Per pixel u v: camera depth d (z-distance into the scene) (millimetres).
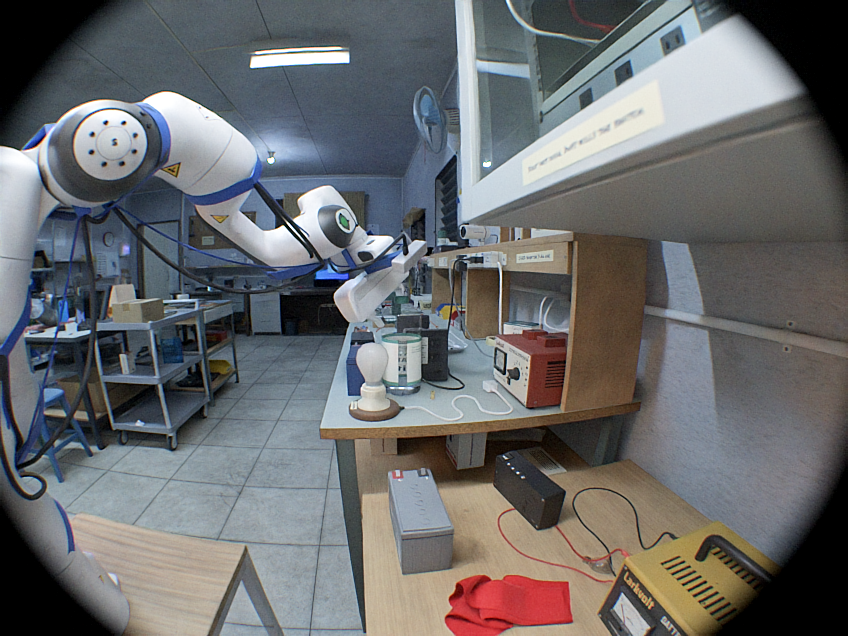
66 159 190
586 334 649
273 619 498
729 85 87
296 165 4726
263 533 1147
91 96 1808
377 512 528
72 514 968
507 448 935
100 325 1506
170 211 5125
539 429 1007
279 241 582
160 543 433
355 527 659
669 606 192
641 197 241
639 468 606
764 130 91
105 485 1233
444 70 2222
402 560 380
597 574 354
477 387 839
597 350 657
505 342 808
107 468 1375
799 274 337
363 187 5500
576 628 271
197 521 1148
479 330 1417
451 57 2029
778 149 99
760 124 88
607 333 655
